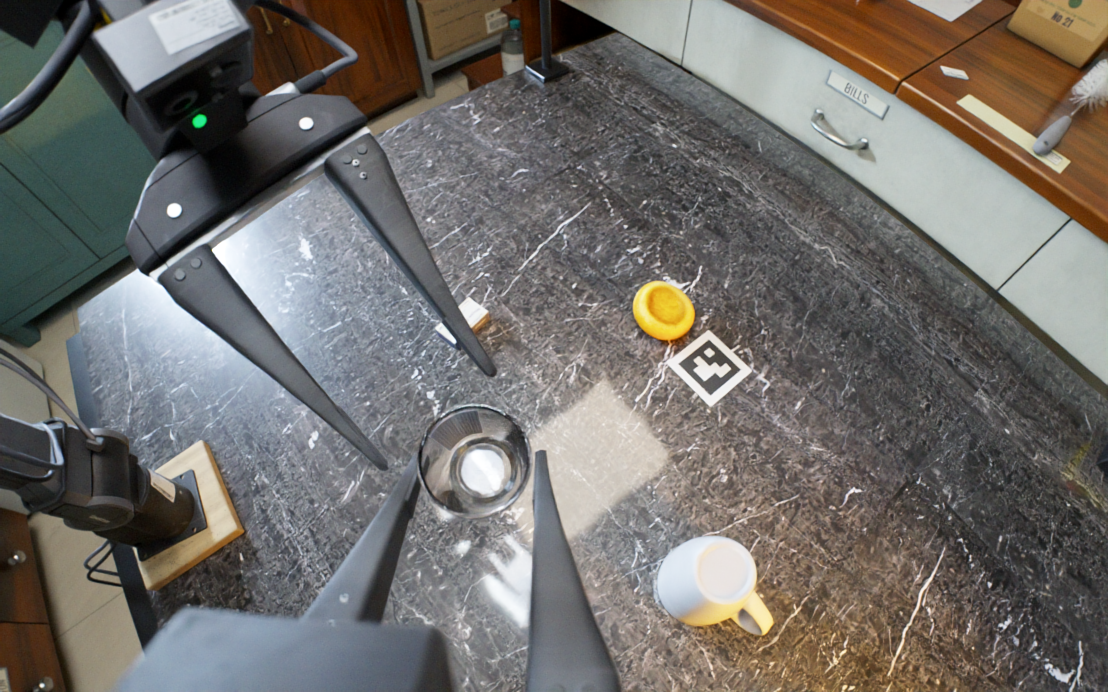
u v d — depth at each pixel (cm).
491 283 70.4
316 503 56.1
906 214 82.1
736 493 55.9
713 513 54.9
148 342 67.3
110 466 42.3
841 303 67.9
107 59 12.2
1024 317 76.5
